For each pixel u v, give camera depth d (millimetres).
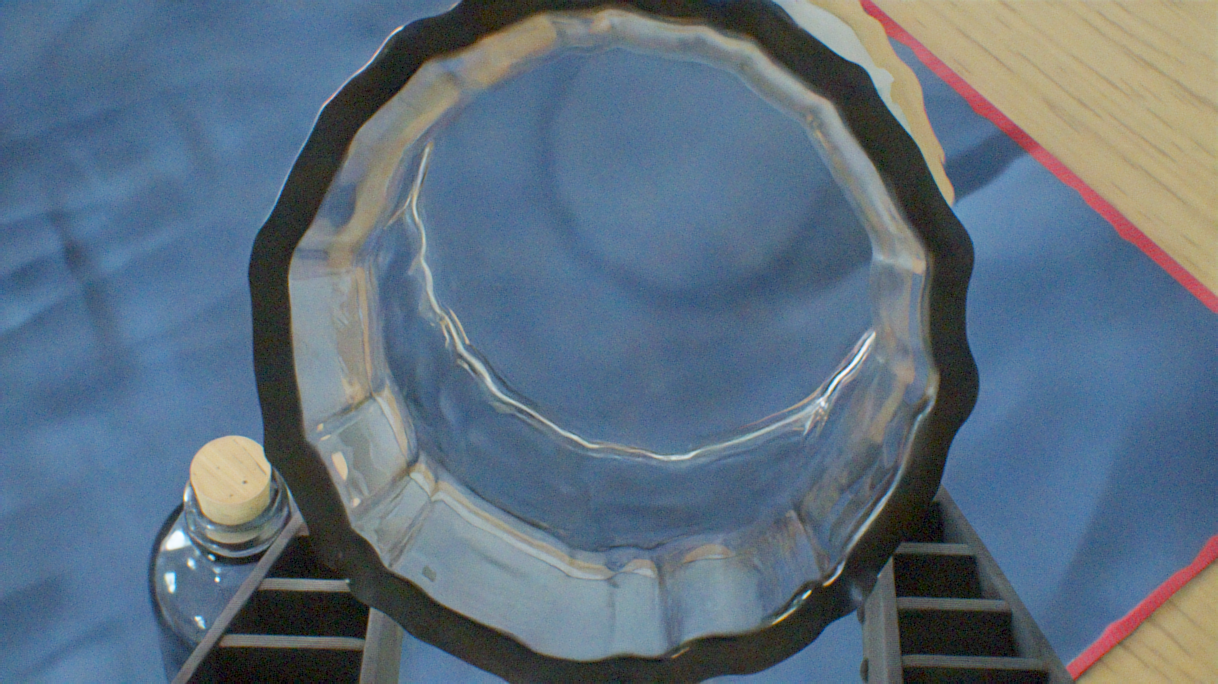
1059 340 835
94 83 878
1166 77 877
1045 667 404
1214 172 862
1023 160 863
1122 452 818
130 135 869
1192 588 800
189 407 827
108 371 833
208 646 403
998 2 890
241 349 835
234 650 405
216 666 405
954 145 865
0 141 868
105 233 854
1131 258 847
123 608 799
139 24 887
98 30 887
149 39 885
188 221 855
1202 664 790
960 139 866
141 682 789
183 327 839
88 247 851
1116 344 834
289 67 880
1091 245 849
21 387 830
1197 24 886
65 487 816
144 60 881
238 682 407
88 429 824
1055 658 405
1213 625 795
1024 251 848
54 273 847
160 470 818
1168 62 880
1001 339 835
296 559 426
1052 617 795
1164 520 808
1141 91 875
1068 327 837
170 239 852
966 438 820
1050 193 857
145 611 798
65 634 795
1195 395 826
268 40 884
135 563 805
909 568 425
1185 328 836
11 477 817
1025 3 890
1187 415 823
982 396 827
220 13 889
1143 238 850
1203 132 868
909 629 415
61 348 836
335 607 416
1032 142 866
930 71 877
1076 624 794
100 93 876
